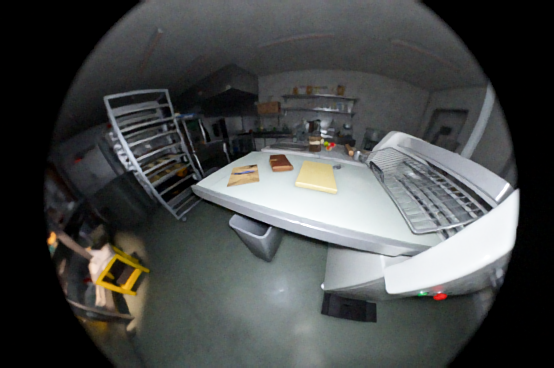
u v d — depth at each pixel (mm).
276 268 859
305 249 999
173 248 912
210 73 1503
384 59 752
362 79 1425
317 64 1465
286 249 1007
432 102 849
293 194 328
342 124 2252
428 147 210
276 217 264
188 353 256
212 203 1565
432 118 971
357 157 696
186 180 1442
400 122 1565
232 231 1170
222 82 1637
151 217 1249
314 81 1846
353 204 285
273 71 1881
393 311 427
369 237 200
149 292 494
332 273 587
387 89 1307
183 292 598
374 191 337
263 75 2067
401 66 704
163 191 914
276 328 491
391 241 182
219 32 552
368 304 459
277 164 454
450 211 140
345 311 521
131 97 908
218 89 1765
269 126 3013
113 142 755
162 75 911
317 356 325
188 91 1939
